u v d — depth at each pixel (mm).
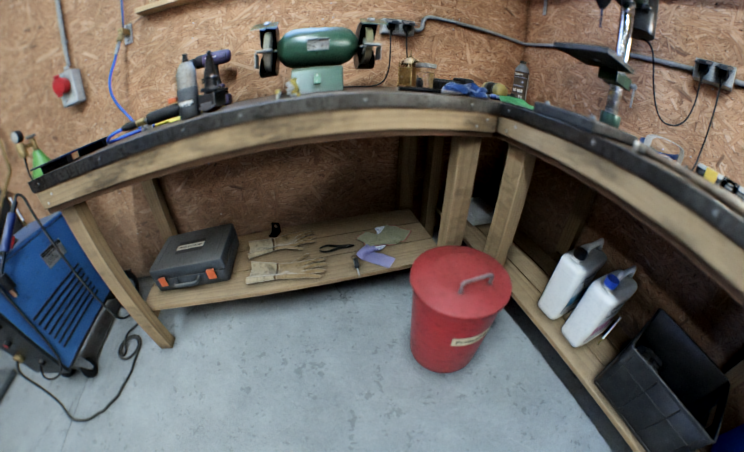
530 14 996
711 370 353
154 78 545
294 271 944
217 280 822
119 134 561
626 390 469
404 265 1045
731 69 246
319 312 1059
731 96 305
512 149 741
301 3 677
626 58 434
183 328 809
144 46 438
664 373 525
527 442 617
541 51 1052
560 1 786
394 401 763
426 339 766
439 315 654
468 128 686
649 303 774
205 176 923
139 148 329
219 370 712
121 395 426
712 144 427
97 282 564
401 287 1239
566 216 1222
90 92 373
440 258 785
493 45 1094
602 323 646
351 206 1370
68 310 357
